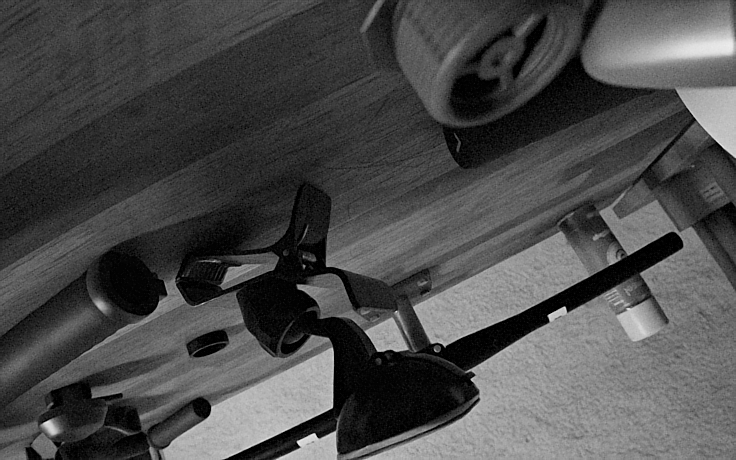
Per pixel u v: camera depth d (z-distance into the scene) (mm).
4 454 423
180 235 213
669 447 772
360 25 82
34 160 132
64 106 121
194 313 312
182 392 520
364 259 379
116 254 200
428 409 165
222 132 164
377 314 588
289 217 248
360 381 189
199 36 124
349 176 238
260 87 153
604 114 330
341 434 178
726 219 744
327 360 981
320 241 241
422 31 75
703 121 233
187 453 969
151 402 496
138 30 113
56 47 105
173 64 128
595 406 835
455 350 439
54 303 193
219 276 255
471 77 95
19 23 94
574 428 826
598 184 536
